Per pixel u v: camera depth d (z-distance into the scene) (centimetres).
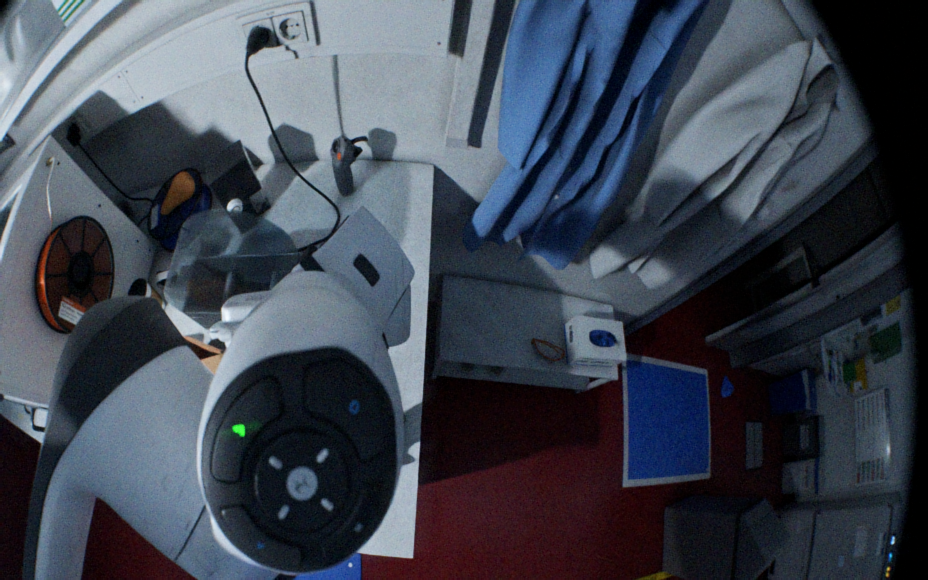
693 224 62.2
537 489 150.1
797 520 109.5
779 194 37.0
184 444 12.3
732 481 152.4
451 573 142.7
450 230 100.0
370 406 10.2
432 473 150.1
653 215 57.8
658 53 24.8
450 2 31.3
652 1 20.6
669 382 161.4
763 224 50.0
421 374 65.2
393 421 11.0
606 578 142.7
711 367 165.3
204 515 12.2
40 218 25.8
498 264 115.4
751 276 184.8
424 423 153.6
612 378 121.9
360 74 50.9
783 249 174.2
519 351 122.1
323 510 9.9
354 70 49.9
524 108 47.5
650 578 142.2
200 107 51.8
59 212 30.8
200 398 13.8
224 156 52.2
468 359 120.8
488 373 145.5
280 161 73.2
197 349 61.6
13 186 20.0
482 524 146.9
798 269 152.5
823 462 100.1
